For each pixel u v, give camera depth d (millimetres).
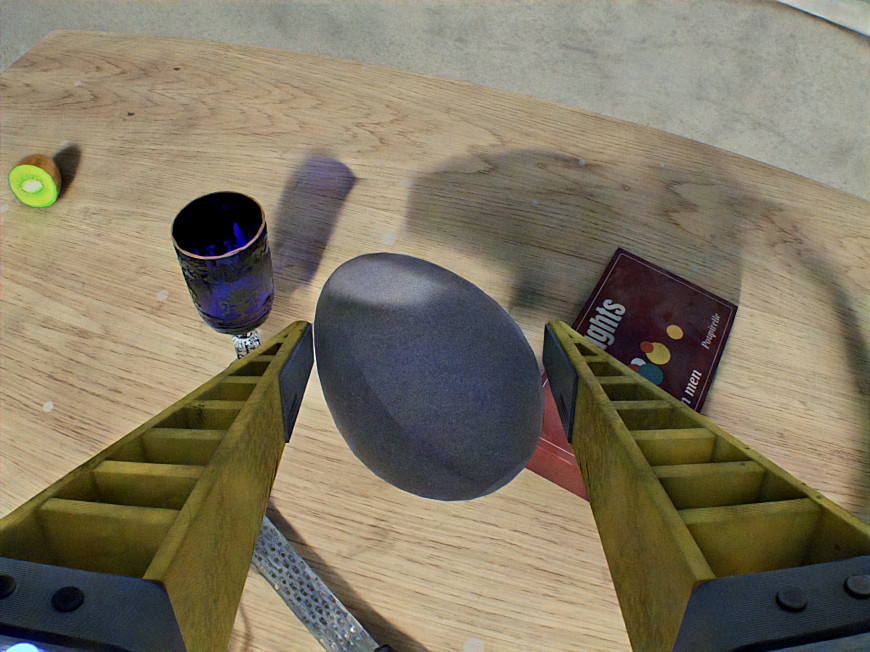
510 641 375
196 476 102
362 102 692
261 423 130
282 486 426
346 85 711
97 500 103
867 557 77
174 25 933
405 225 580
